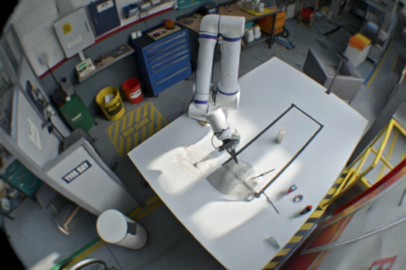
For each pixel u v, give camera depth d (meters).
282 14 3.764
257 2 3.187
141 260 1.849
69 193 1.271
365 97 3.308
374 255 0.655
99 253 1.833
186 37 2.740
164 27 2.671
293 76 2.176
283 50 4.024
